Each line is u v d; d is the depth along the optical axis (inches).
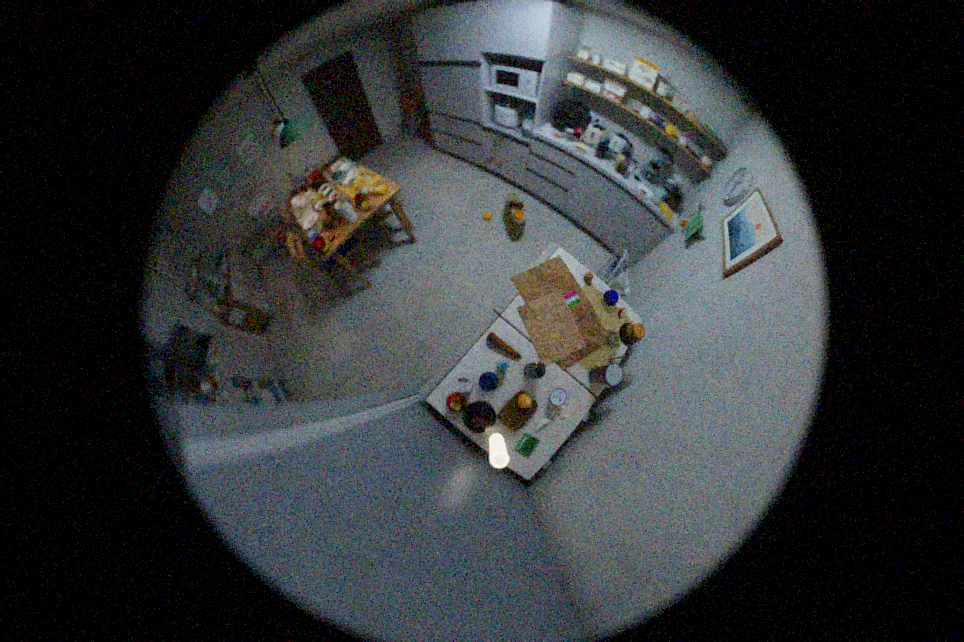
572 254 79.06
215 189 26.69
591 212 69.32
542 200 86.25
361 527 6.24
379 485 10.71
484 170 91.66
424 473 16.16
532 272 36.22
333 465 9.09
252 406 6.51
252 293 60.30
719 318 16.32
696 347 18.84
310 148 66.49
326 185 55.06
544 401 30.94
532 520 18.25
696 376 16.22
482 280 76.25
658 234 52.96
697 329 20.32
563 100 44.63
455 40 27.68
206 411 2.83
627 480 15.34
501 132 61.92
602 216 66.87
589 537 12.02
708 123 17.01
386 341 70.92
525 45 23.88
